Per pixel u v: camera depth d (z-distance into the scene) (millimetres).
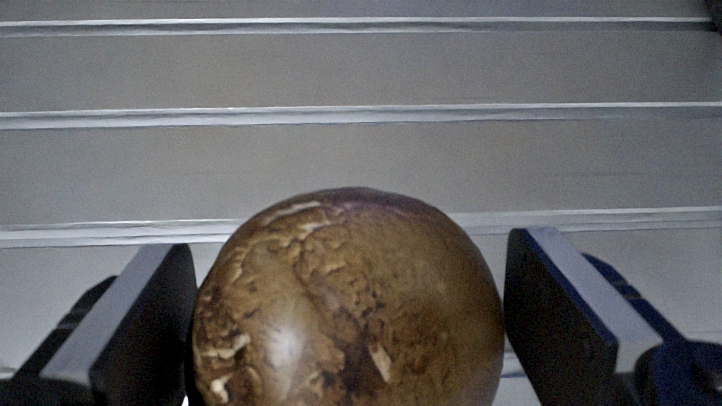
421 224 89
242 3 291
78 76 264
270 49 277
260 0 293
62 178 237
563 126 261
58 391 59
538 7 299
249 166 244
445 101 265
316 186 240
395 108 263
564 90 272
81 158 242
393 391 76
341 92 265
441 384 81
